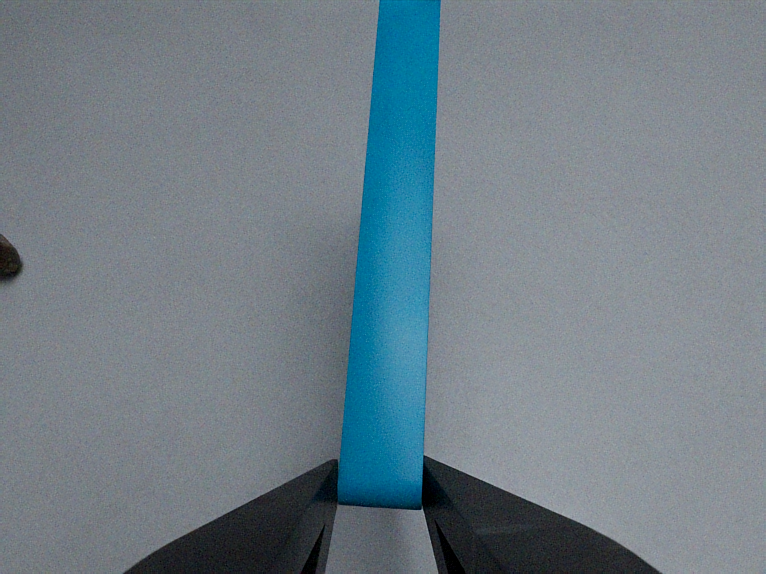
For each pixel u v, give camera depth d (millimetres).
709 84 362
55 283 307
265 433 253
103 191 343
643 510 226
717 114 347
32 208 338
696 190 315
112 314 293
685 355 261
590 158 333
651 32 396
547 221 309
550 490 232
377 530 228
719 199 310
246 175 343
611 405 251
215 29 430
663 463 236
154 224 326
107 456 252
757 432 240
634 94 361
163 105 384
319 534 114
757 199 309
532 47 394
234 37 423
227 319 287
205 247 314
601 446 241
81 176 351
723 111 348
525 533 87
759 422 242
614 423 246
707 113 348
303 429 253
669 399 250
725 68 370
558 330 272
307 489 113
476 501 102
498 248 301
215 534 89
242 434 254
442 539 117
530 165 333
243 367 272
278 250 310
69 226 329
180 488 242
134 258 313
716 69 370
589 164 331
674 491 229
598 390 255
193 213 328
